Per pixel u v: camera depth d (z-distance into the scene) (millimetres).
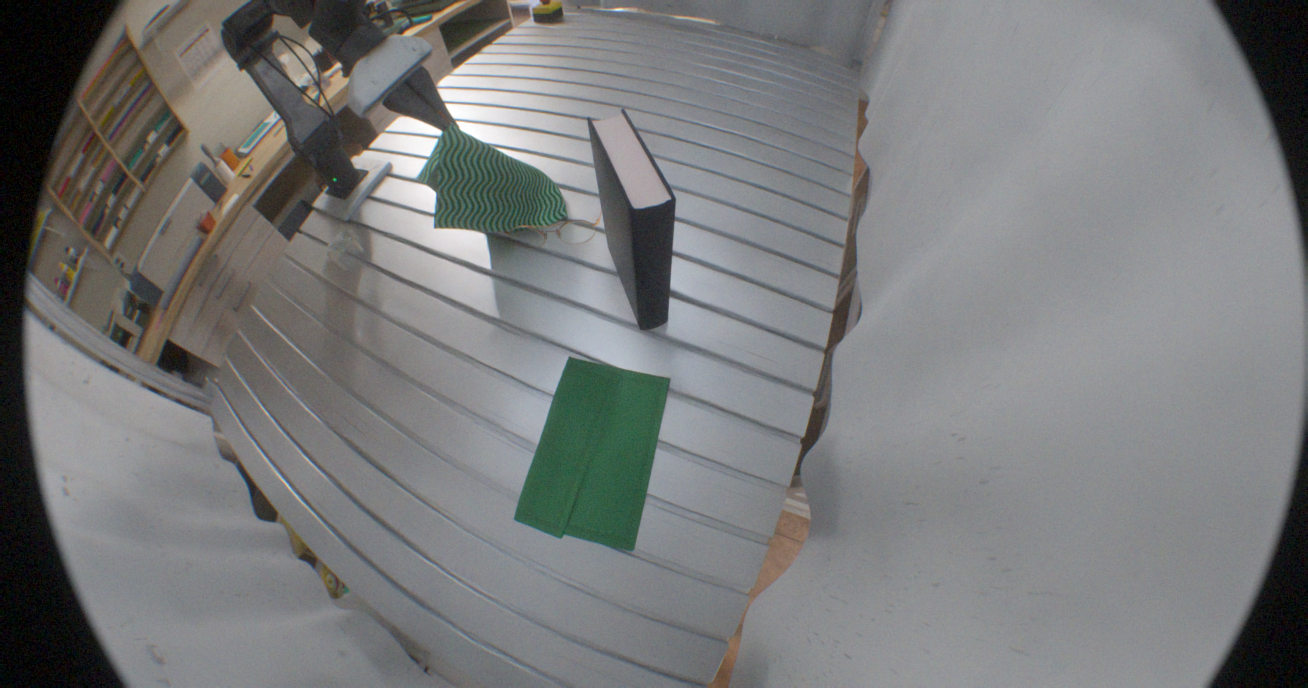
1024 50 149
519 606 334
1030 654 70
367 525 352
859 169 1878
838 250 529
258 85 288
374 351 445
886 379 312
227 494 287
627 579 354
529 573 351
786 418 429
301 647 173
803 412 432
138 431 153
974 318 199
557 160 589
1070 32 98
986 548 129
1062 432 98
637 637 328
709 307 492
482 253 510
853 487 283
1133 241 76
